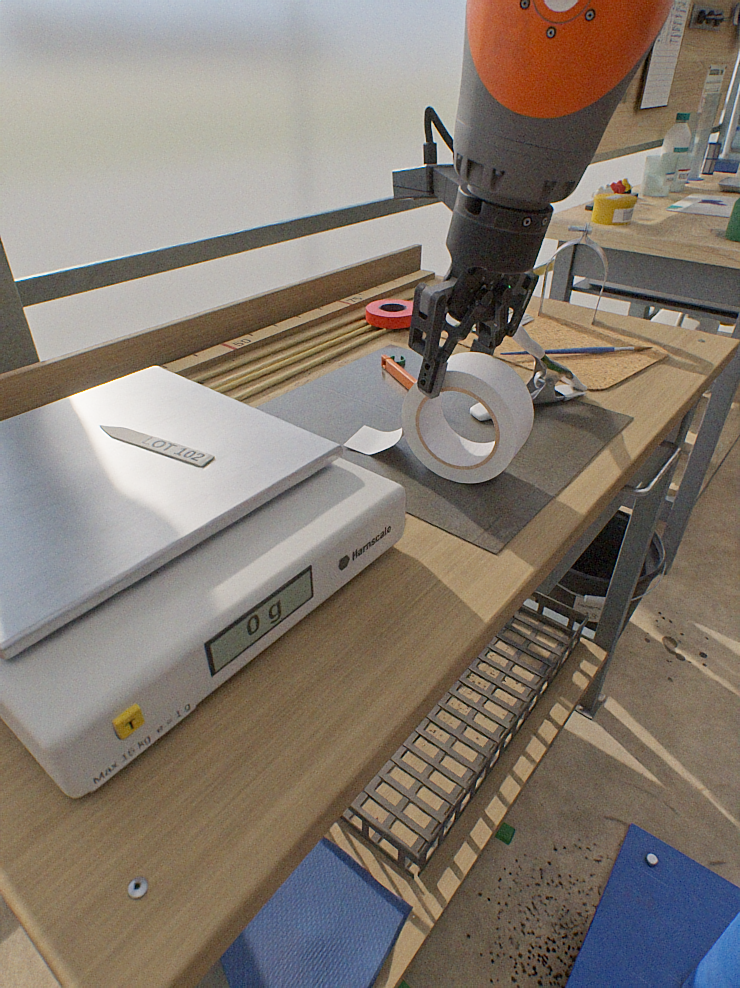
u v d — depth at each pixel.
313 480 0.497
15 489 0.452
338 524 0.449
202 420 0.540
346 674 0.416
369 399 0.754
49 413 0.550
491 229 0.458
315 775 0.357
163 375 0.618
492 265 0.473
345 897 0.890
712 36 1.912
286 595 0.411
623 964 0.982
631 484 0.834
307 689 0.406
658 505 1.058
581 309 1.038
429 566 0.506
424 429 0.602
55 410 0.555
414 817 0.986
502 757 1.071
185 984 0.288
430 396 0.557
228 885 0.309
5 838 0.328
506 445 0.556
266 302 0.947
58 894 0.306
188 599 0.386
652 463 0.898
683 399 0.759
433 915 0.872
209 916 0.298
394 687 0.408
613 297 1.545
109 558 0.389
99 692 0.329
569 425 0.701
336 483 0.493
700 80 1.971
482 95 0.406
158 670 0.345
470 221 0.464
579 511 0.569
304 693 0.404
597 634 1.269
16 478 0.464
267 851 0.323
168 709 0.362
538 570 0.506
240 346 0.867
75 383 0.756
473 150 0.429
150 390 0.589
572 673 1.219
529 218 0.453
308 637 0.443
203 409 0.557
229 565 0.412
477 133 0.420
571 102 0.389
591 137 0.415
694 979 0.898
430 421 0.612
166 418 0.543
